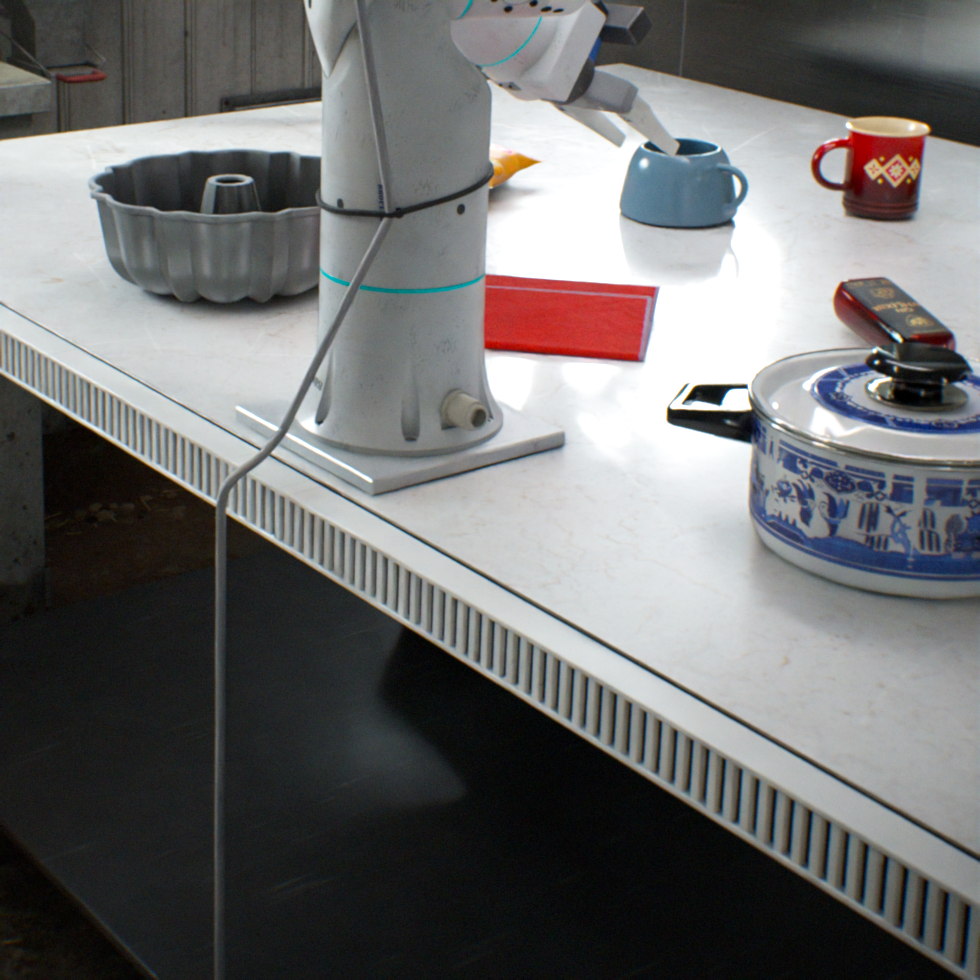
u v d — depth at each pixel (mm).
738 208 2258
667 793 2289
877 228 2190
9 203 2204
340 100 1459
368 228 1469
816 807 1082
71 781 2283
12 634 2617
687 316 1877
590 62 2036
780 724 1158
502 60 1953
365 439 1499
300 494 1463
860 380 1402
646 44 3288
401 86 1433
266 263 1830
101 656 2565
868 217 2220
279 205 2043
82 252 2031
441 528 1404
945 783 1103
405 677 2529
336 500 1454
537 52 1956
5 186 2274
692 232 2157
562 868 2142
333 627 2654
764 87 3081
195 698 2467
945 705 1185
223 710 1510
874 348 1478
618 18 2022
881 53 2888
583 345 1775
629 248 2092
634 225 2179
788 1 3016
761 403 1363
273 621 2667
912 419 1331
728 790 1136
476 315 1517
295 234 1835
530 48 1950
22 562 2836
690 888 2115
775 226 2188
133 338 1779
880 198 2205
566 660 1233
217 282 1830
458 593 1314
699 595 1314
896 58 2867
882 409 1348
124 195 1983
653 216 2170
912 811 1076
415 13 1419
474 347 1521
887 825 1067
